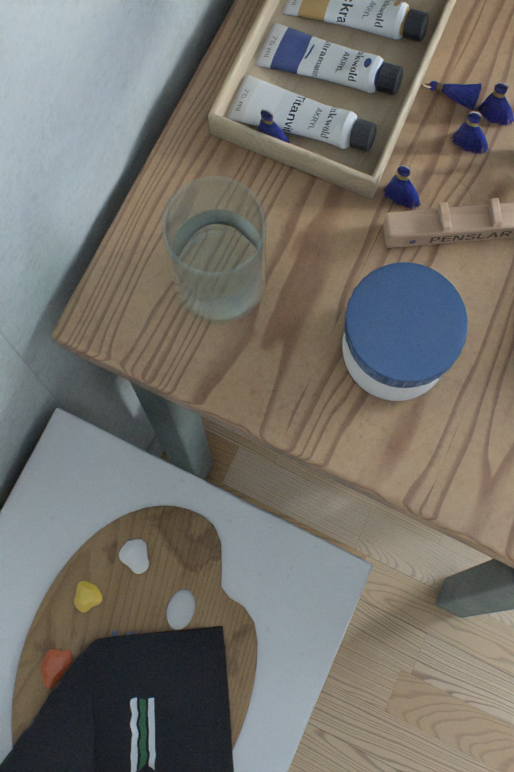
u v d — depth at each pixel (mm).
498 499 741
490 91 848
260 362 774
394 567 1452
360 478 746
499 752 1375
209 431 1515
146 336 780
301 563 844
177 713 800
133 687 801
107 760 791
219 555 843
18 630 828
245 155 829
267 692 813
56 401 926
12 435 848
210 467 1489
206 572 838
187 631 819
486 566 1164
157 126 873
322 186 820
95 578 837
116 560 841
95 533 849
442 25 835
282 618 831
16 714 804
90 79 692
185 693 804
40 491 863
